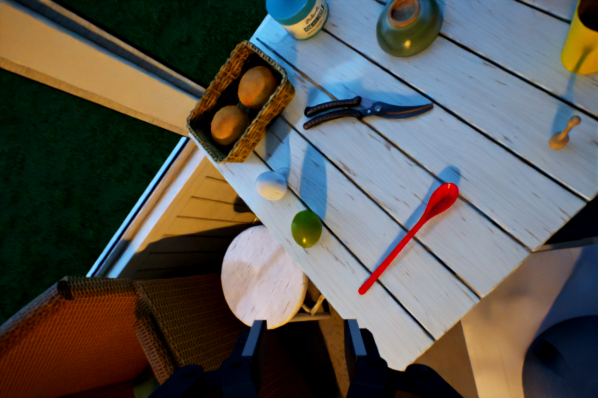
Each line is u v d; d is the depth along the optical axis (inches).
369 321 22.94
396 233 22.89
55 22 23.43
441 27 23.20
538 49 20.38
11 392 40.18
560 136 17.91
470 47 22.28
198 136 29.68
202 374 5.37
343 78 26.49
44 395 45.07
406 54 23.85
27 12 21.29
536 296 22.05
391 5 23.04
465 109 21.88
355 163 25.02
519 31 21.00
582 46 16.83
